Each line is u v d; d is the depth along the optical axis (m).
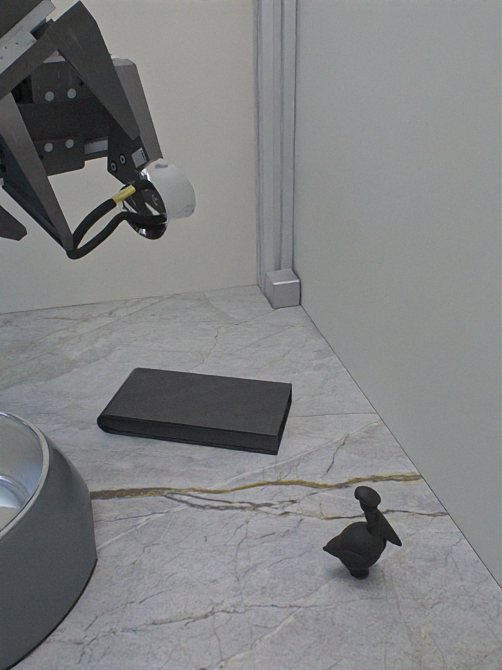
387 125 0.462
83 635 0.364
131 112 0.312
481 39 0.335
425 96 0.401
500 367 0.357
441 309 0.417
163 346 0.674
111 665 0.347
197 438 0.517
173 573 0.402
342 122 0.549
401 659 0.347
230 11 0.655
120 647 0.356
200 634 0.363
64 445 0.523
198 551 0.418
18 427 0.440
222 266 0.796
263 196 0.722
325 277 0.653
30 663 0.349
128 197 0.389
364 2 0.474
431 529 0.432
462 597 0.382
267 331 0.701
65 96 0.367
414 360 0.467
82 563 0.392
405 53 0.420
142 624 0.369
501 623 0.366
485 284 0.361
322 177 0.621
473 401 0.391
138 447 0.519
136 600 0.385
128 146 0.391
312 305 0.713
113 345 0.678
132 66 0.383
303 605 0.379
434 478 0.460
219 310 0.752
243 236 0.783
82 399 0.585
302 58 0.635
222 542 0.425
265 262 0.763
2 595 0.338
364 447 0.514
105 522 0.444
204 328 0.711
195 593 0.388
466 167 0.365
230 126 0.713
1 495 0.440
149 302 0.777
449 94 0.373
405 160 0.440
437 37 0.378
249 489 0.471
